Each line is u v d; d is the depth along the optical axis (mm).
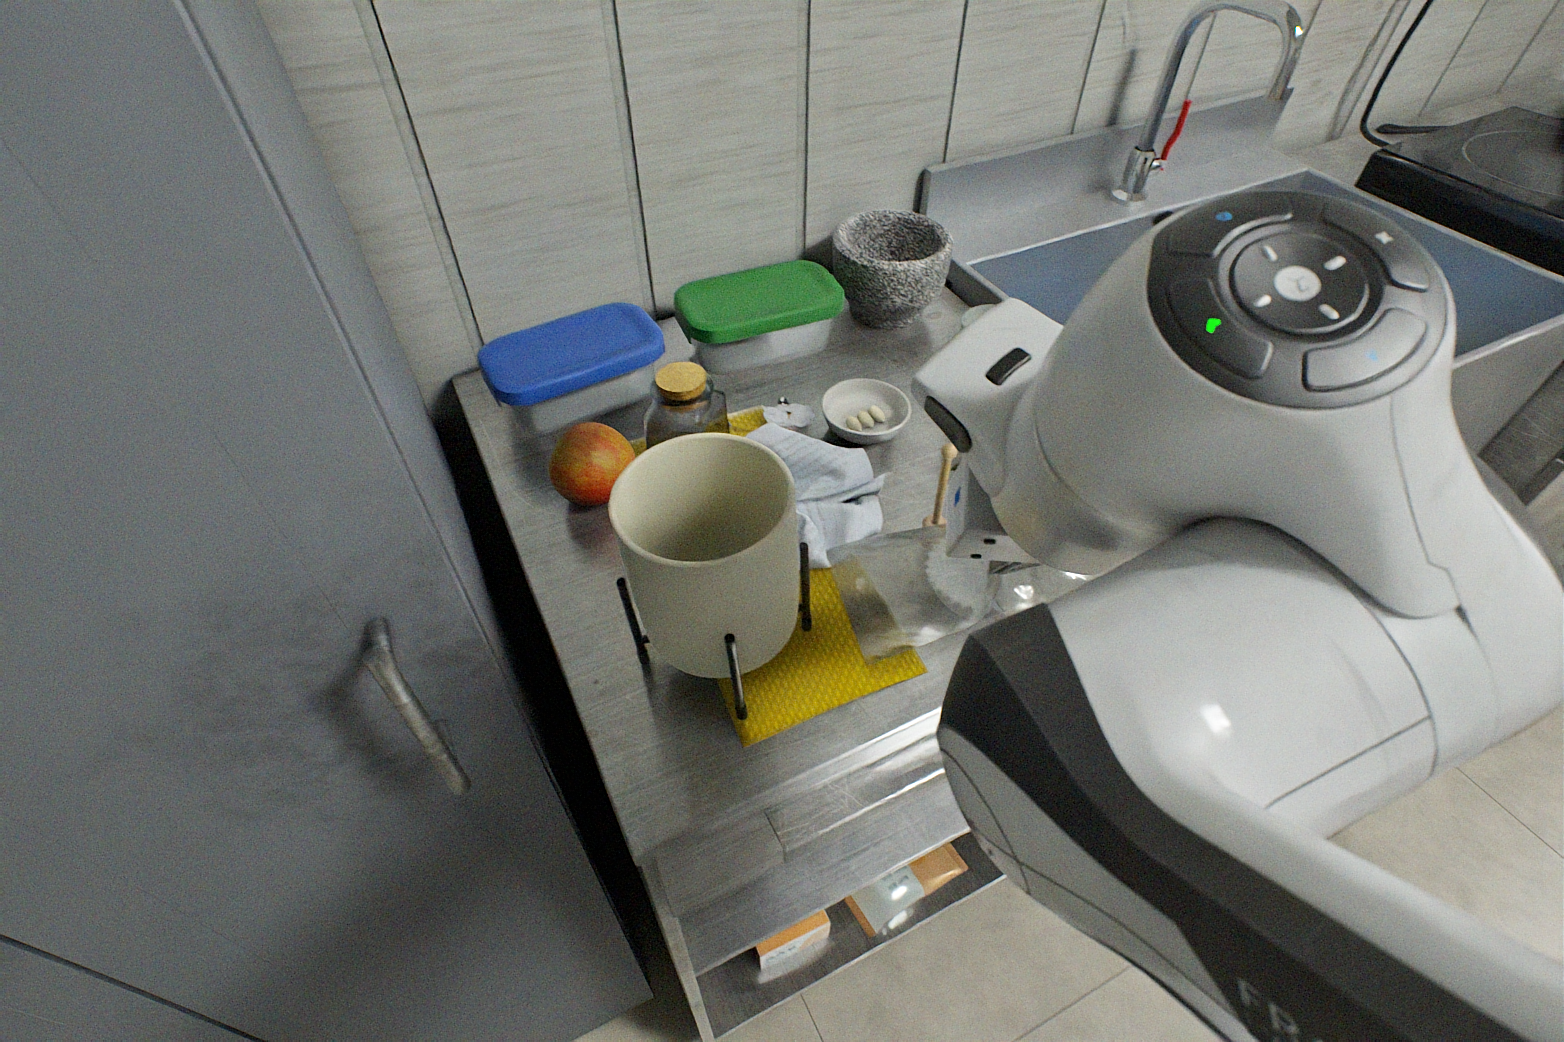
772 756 566
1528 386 965
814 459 714
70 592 351
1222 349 197
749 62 779
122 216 271
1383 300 195
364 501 386
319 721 472
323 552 395
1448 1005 126
